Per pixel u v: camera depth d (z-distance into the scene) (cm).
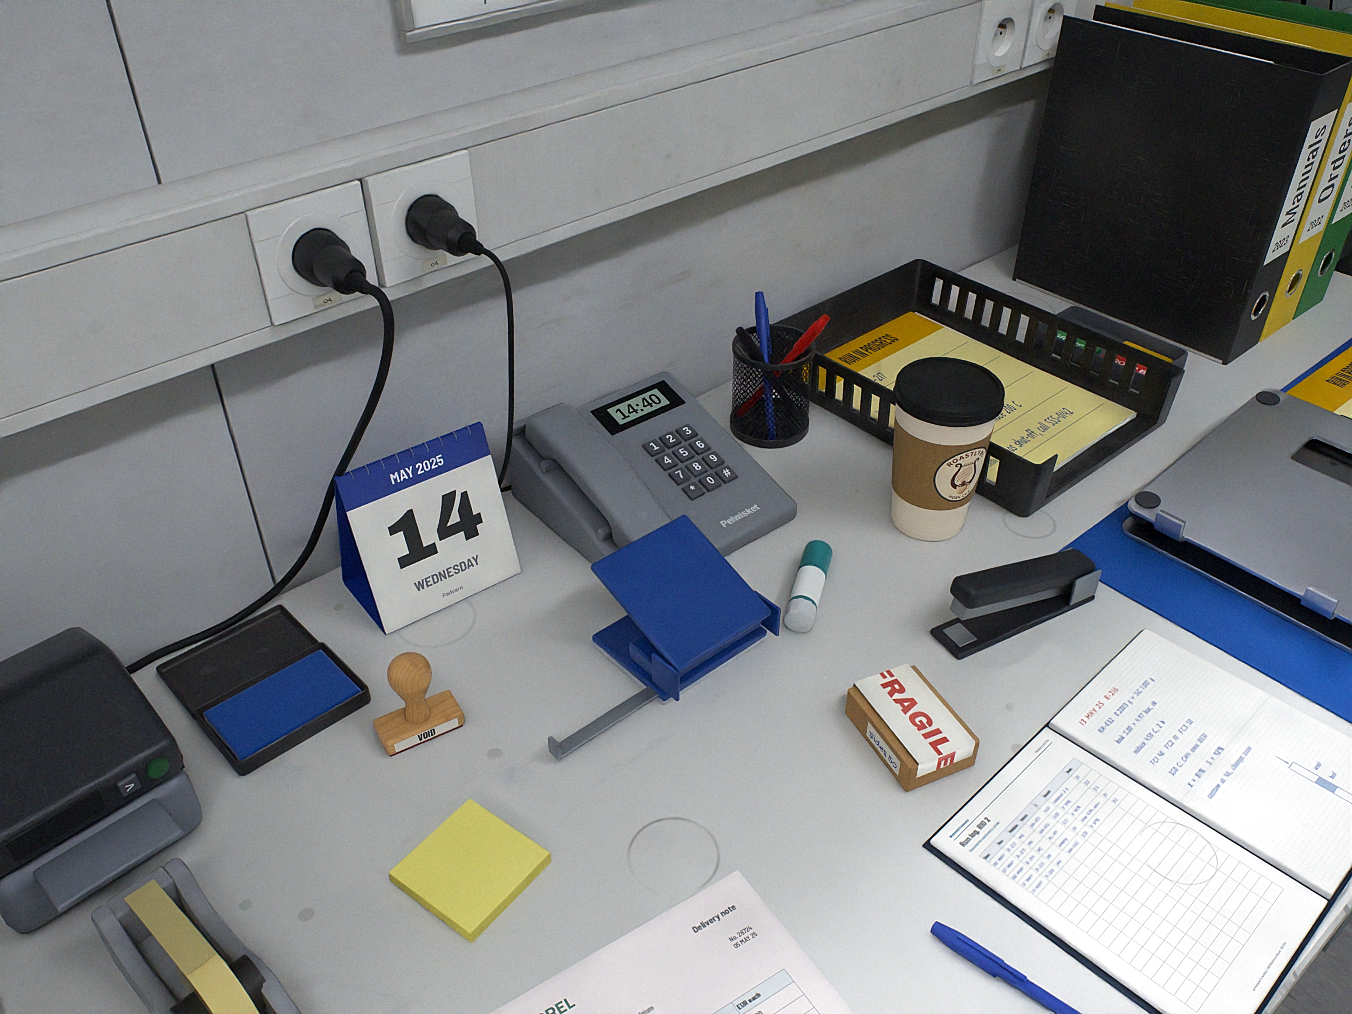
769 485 107.1
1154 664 91.2
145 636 93.2
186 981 65.2
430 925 74.3
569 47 93.9
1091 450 115.4
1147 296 132.7
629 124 95.0
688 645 87.7
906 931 73.8
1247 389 125.1
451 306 98.1
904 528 105.1
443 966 72.0
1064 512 108.1
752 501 105.4
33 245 69.9
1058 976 71.3
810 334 112.3
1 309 69.6
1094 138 129.6
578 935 73.6
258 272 79.5
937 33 115.8
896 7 111.5
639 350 116.1
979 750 85.5
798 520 107.3
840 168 123.7
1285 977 71.2
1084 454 114.9
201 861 78.1
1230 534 99.9
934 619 96.7
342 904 75.5
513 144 88.4
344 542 96.3
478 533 97.9
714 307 120.6
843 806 81.5
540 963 72.1
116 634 91.3
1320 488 103.5
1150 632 94.1
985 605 91.1
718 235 115.9
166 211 73.7
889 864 77.7
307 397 92.8
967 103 133.4
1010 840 78.4
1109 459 113.8
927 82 118.4
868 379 114.7
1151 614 97.1
